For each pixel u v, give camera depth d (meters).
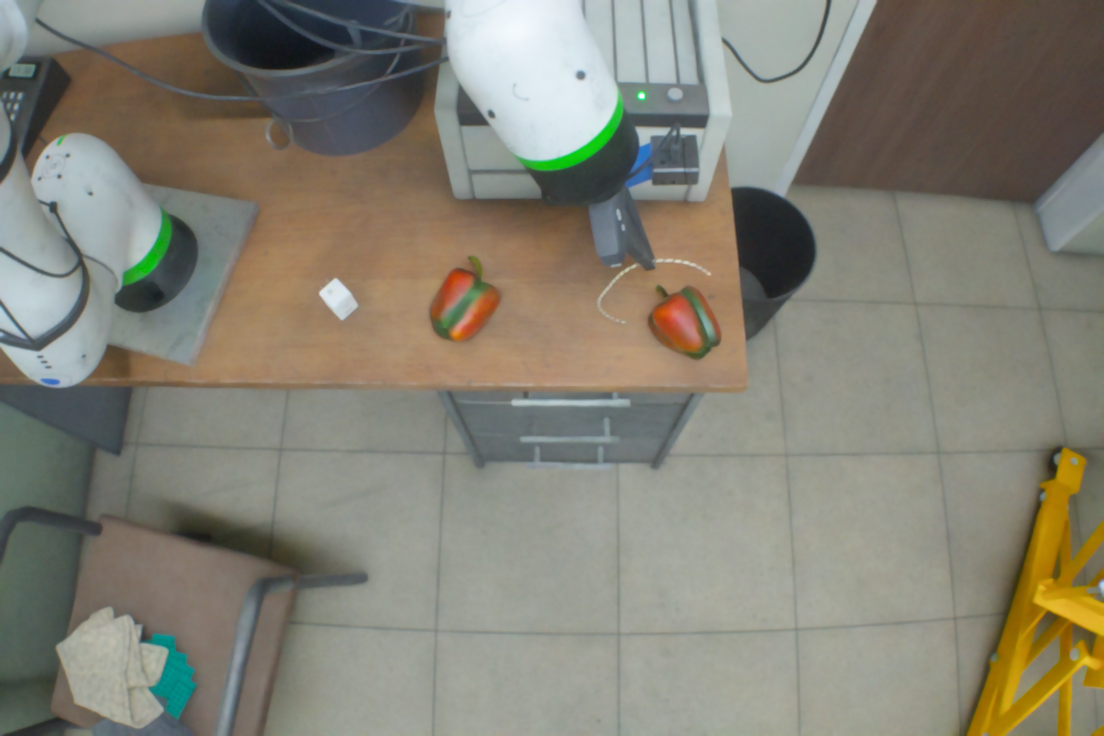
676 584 1.558
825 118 1.623
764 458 1.652
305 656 1.502
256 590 0.930
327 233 0.996
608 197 0.641
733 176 1.606
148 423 1.677
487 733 1.453
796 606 1.539
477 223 1.000
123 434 1.665
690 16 0.919
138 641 1.060
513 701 1.476
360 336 0.944
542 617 1.536
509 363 0.931
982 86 1.460
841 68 1.251
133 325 0.932
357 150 1.030
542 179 0.594
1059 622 1.351
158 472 1.637
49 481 1.460
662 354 0.935
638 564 1.573
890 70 1.448
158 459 1.647
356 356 0.935
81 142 0.745
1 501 1.291
